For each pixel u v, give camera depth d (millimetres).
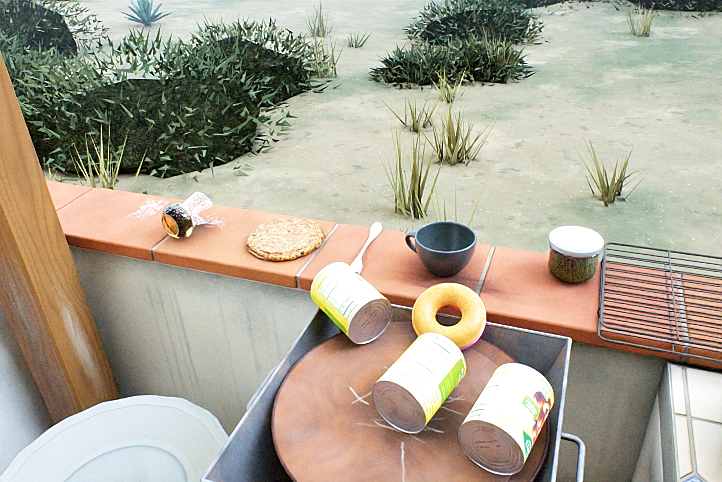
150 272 1230
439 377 718
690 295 961
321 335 905
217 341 1265
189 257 1138
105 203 1344
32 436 1381
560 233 1005
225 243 1171
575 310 946
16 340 1301
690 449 753
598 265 1047
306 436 731
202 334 1271
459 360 749
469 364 825
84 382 1280
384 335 883
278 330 1181
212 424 1118
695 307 898
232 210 1286
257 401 761
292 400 780
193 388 1381
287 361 826
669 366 877
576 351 957
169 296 1247
